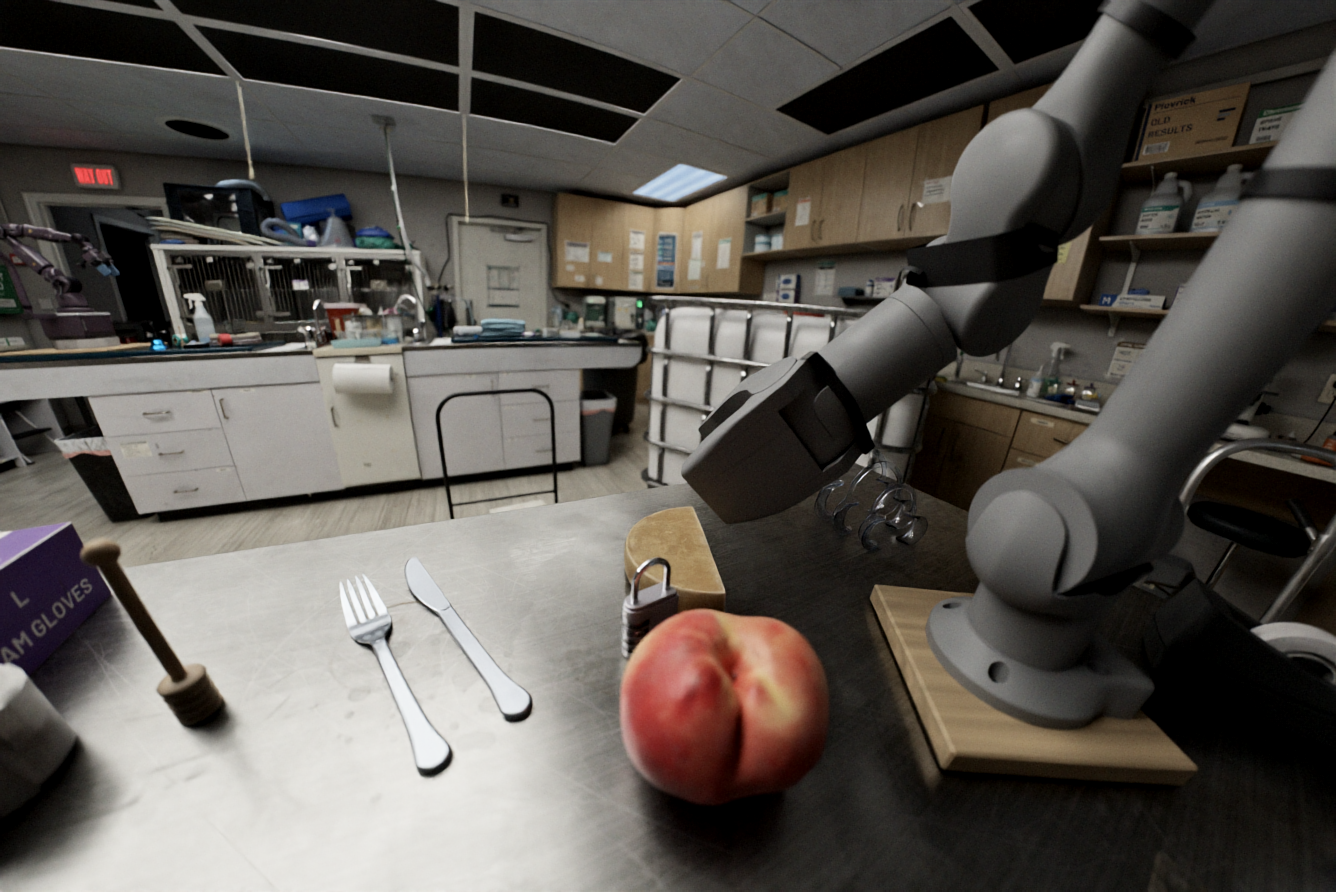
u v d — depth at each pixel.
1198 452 0.132
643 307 4.778
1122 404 0.150
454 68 1.887
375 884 0.119
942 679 0.207
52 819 0.112
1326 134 0.084
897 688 0.221
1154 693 0.205
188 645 0.201
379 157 3.076
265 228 2.646
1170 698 0.200
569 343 2.483
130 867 0.106
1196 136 1.136
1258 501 1.223
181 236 2.435
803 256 3.354
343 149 2.855
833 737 0.191
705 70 1.902
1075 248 1.509
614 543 0.367
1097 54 0.140
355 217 3.454
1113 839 0.135
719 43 1.672
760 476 0.279
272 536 1.738
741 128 2.546
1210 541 1.376
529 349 2.380
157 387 1.533
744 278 3.804
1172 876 0.119
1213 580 1.128
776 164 3.126
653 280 4.865
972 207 0.200
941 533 0.412
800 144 2.693
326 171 3.204
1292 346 0.104
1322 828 0.125
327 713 0.179
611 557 0.345
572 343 2.492
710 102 2.234
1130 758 0.154
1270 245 0.100
